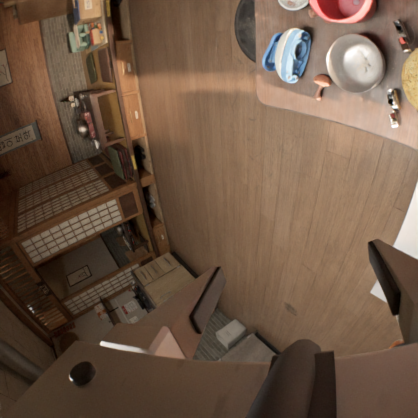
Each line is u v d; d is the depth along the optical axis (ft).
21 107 10.019
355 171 3.751
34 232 8.297
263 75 1.771
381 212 3.624
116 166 10.423
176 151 8.543
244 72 4.668
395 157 3.069
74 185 11.157
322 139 4.015
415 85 0.798
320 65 1.370
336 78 1.215
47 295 9.678
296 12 1.275
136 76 8.511
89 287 11.311
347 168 3.856
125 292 13.138
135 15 6.760
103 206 10.146
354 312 4.937
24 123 10.531
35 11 6.770
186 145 7.823
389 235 3.636
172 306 0.257
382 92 1.139
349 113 1.380
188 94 6.537
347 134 3.584
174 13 5.320
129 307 12.298
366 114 1.289
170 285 11.598
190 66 5.900
